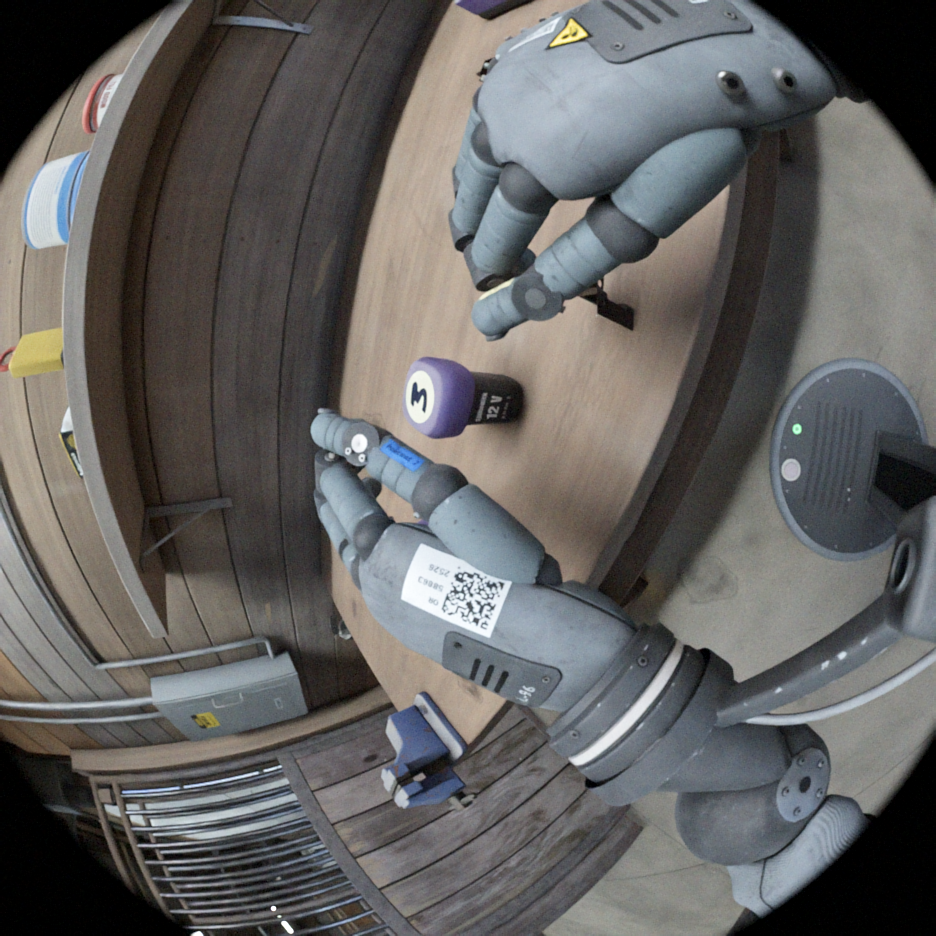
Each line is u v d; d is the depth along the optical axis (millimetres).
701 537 896
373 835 795
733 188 130
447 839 838
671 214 61
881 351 395
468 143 87
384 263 452
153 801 510
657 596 1018
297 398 651
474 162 79
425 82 333
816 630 568
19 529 286
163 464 516
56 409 314
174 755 726
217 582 702
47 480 331
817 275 503
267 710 890
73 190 122
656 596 1021
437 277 358
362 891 531
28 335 179
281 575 824
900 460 243
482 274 112
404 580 106
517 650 95
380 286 465
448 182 325
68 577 403
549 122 51
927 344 253
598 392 231
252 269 474
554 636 93
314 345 621
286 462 700
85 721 438
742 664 753
